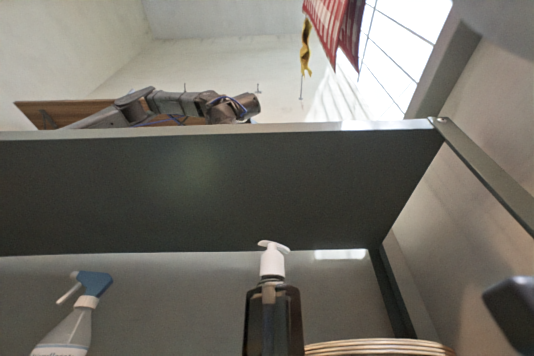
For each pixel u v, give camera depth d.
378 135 0.369
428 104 0.479
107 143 0.382
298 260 0.651
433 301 0.529
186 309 0.573
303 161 0.410
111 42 1.674
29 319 0.575
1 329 0.565
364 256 0.652
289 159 0.407
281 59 1.764
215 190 0.465
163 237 0.596
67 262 0.673
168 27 2.213
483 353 0.409
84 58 1.435
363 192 0.468
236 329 0.540
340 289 0.593
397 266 0.628
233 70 1.643
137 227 0.563
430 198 0.528
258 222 0.545
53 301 0.601
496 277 0.378
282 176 0.437
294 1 2.066
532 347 0.092
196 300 0.587
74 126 0.613
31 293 0.618
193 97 0.650
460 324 0.455
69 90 1.324
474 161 0.299
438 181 0.501
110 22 1.673
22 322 0.572
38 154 0.399
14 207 0.505
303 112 1.205
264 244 0.308
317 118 1.160
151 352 0.516
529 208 0.246
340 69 1.589
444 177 0.483
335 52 0.466
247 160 0.408
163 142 0.381
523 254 0.337
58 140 0.378
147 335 0.538
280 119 1.165
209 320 0.555
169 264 0.656
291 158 0.405
